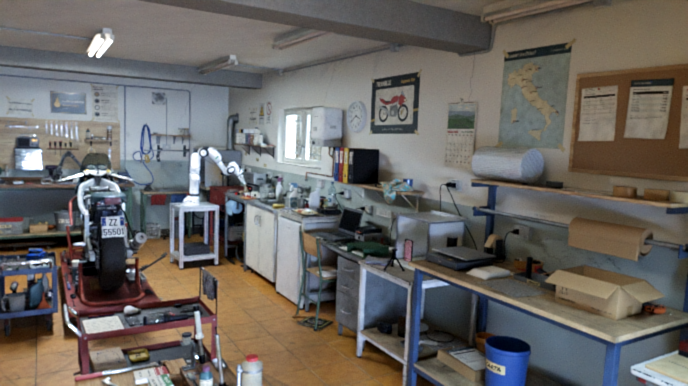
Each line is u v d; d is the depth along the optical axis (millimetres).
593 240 2614
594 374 2865
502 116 3394
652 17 2555
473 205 3643
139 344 3919
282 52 5193
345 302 4106
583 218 2713
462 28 3327
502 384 2746
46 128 7037
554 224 2863
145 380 2352
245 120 7662
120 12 3728
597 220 2657
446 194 3884
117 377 2394
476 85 3594
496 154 3167
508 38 3341
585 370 2912
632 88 2636
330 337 4219
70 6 3609
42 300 4091
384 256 3947
